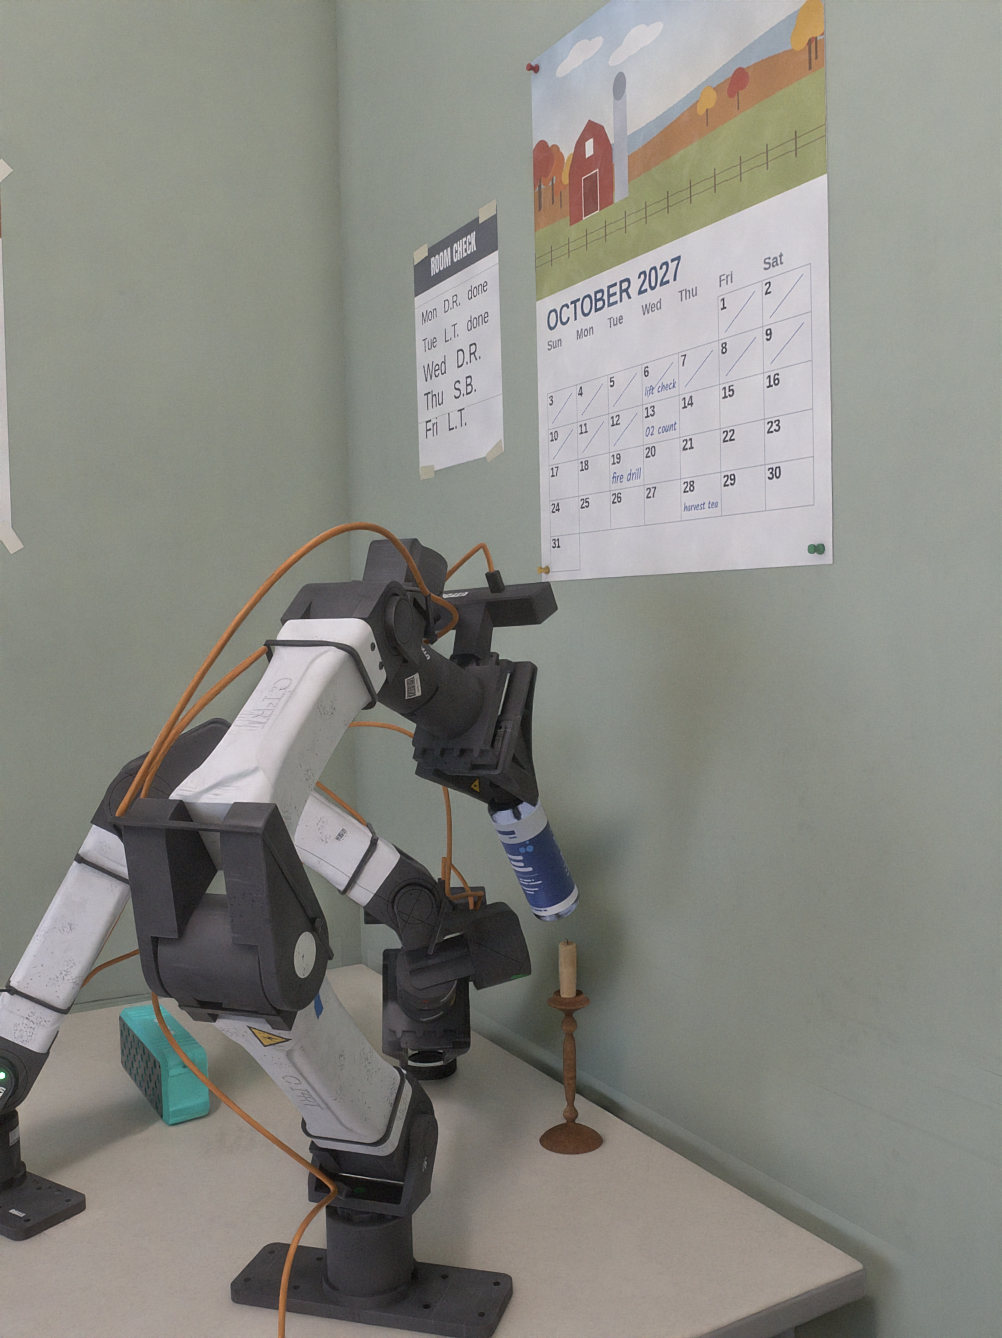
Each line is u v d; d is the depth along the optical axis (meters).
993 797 0.820
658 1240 0.941
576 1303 0.856
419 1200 0.853
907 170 0.858
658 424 1.122
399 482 1.615
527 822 1.012
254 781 0.681
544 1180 1.046
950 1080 0.861
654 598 1.141
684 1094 1.134
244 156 1.674
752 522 1.017
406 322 1.576
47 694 1.567
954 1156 0.861
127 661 1.618
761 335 0.996
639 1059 1.195
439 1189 1.034
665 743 1.136
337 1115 0.798
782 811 1.002
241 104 1.669
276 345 1.707
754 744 1.029
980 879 0.832
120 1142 1.139
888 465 0.887
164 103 1.616
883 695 0.902
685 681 1.106
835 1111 0.963
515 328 1.338
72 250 1.564
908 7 0.849
